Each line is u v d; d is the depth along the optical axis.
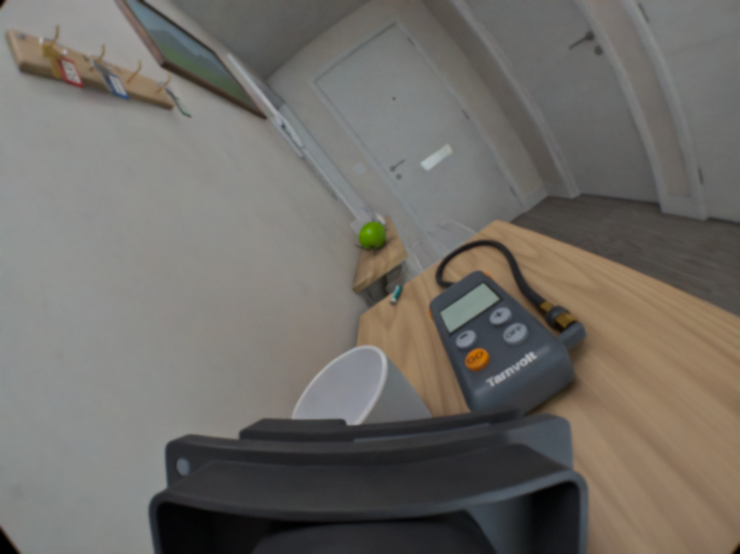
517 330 0.149
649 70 0.655
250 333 0.238
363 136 2.013
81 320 0.106
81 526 0.051
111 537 0.058
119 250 0.154
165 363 0.144
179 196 0.252
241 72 1.078
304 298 0.377
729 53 0.336
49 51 0.107
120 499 0.073
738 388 0.060
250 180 0.455
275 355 0.250
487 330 0.174
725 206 0.638
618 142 1.117
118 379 0.110
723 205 0.646
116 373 0.111
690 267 0.715
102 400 0.095
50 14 0.136
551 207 1.933
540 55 1.199
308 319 0.350
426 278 0.418
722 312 0.086
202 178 0.313
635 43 0.630
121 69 0.228
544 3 0.892
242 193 0.397
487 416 0.067
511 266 0.262
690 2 0.343
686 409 0.075
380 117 1.963
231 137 0.491
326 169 2.027
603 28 0.706
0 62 0.080
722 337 0.079
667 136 0.765
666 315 0.115
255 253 0.332
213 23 0.993
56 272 0.102
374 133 2.005
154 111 0.280
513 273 0.246
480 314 0.192
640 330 0.124
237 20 1.085
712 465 0.051
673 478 0.060
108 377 0.105
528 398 0.131
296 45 1.670
